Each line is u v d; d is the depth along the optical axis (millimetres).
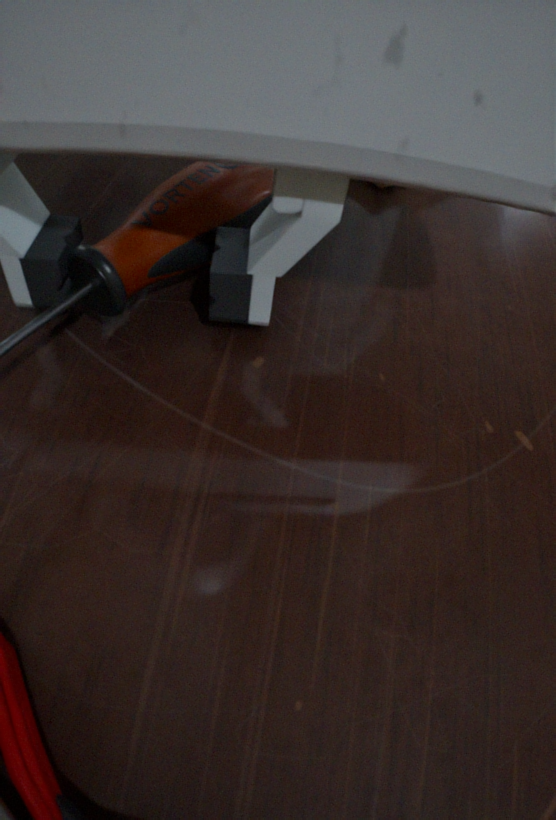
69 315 120
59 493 93
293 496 102
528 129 73
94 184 153
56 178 153
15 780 53
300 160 78
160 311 125
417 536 101
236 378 117
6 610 77
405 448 113
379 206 170
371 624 88
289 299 135
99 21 58
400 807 68
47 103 66
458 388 126
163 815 62
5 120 67
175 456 103
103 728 69
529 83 67
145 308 125
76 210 144
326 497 103
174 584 87
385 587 93
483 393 127
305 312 133
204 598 86
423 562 97
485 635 90
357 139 75
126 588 85
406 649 86
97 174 157
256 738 73
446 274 153
